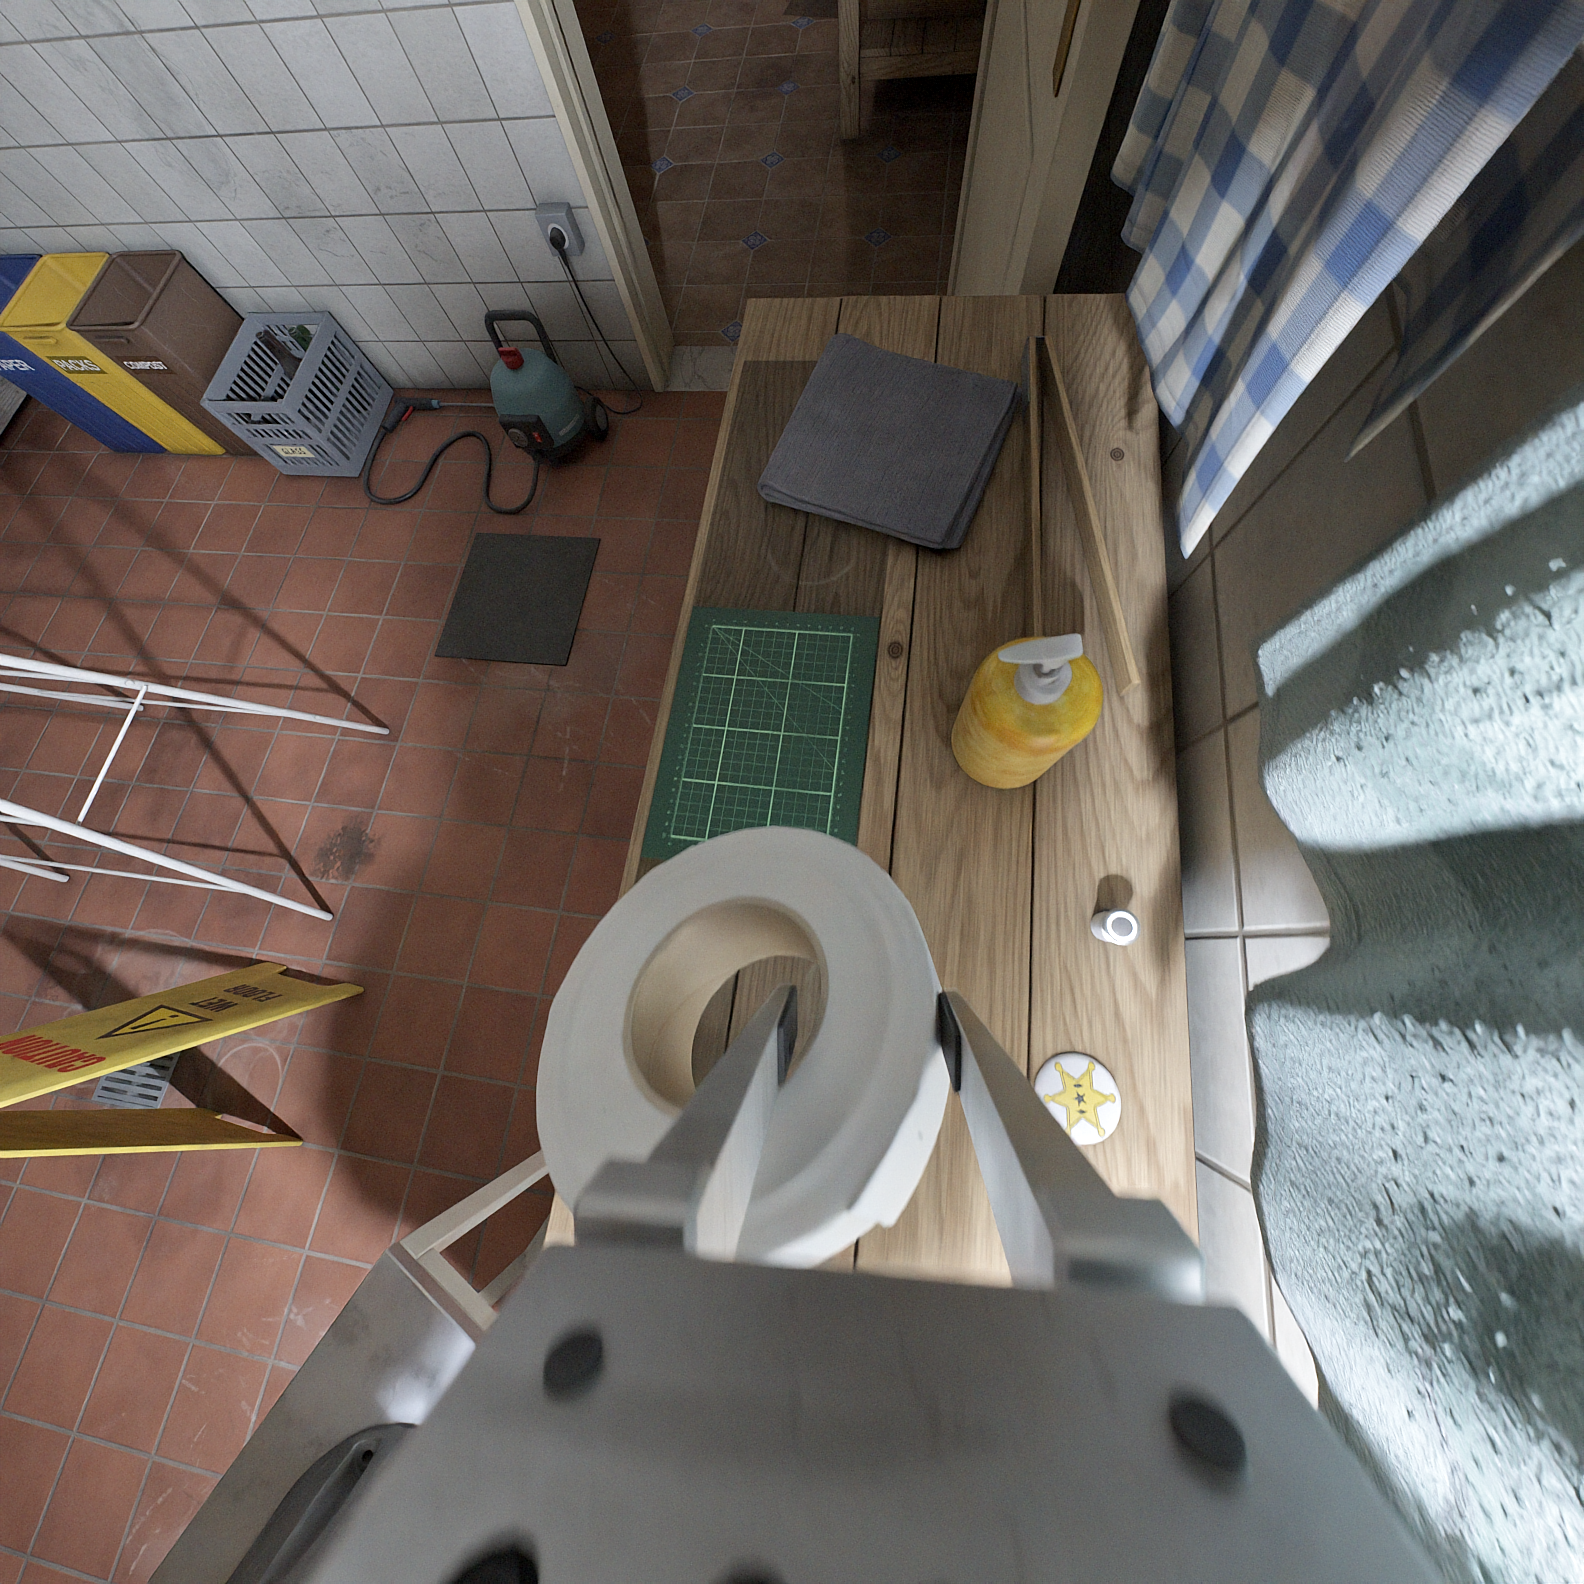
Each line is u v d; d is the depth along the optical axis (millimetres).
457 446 1765
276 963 1346
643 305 1553
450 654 1541
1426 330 214
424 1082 1236
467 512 1685
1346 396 304
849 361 523
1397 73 172
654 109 2167
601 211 1322
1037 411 490
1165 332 316
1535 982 118
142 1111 1126
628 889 430
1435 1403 119
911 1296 65
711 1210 87
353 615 1617
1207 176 275
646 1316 63
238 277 1581
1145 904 392
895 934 188
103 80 1213
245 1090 1269
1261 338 218
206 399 1563
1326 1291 147
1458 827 143
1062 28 485
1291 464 342
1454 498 141
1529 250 175
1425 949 153
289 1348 1118
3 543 1838
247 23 1103
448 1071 1238
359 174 1315
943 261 1790
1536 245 173
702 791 443
